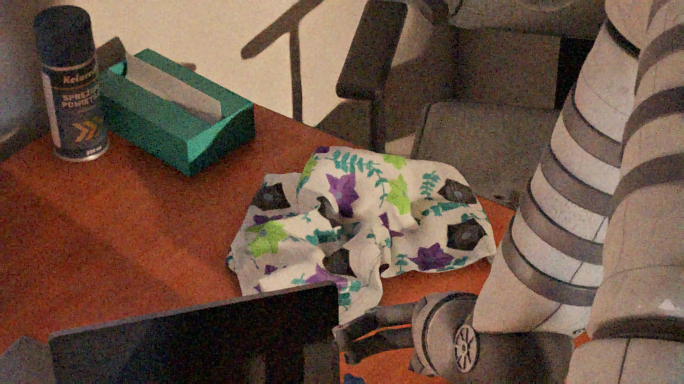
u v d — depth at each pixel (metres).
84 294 1.484
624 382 0.563
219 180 1.637
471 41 2.580
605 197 0.852
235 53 2.045
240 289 1.487
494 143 2.166
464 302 1.022
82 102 1.623
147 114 1.657
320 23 2.202
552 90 2.524
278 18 2.103
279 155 1.674
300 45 2.178
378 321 1.185
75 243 1.550
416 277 1.498
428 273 1.503
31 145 1.697
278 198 1.588
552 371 0.943
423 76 2.546
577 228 0.869
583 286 0.893
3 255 1.536
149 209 1.596
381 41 1.987
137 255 1.533
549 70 2.505
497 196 2.050
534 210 0.885
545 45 2.482
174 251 1.537
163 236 1.558
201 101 1.671
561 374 0.950
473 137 2.177
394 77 2.459
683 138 0.615
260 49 2.093
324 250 1.518
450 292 1.046
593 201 0.856
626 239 0.611
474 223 1.544
